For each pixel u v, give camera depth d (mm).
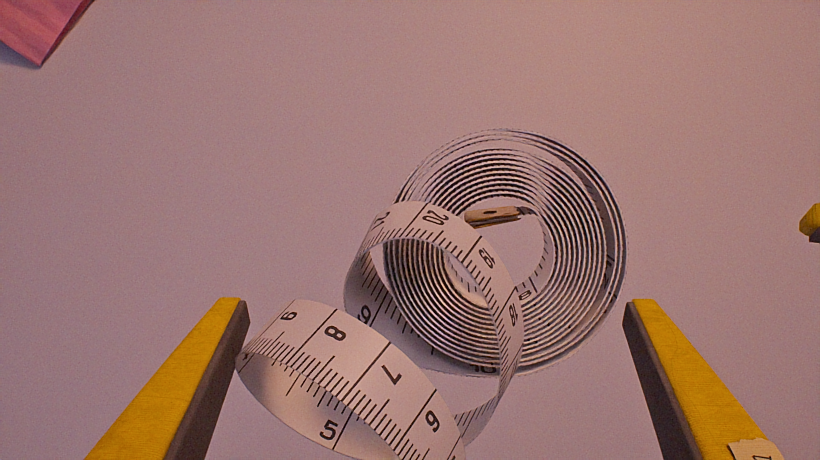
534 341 106
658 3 366
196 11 372
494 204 339
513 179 109
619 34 362
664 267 329
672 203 337
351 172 345
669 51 359
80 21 373
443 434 93
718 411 82
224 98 358
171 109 357
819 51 357
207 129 353
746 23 362
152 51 366
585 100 352
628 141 346
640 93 353
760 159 342
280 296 330
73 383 321
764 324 320
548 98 353
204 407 90
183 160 349
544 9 367
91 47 368
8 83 364
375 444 113
